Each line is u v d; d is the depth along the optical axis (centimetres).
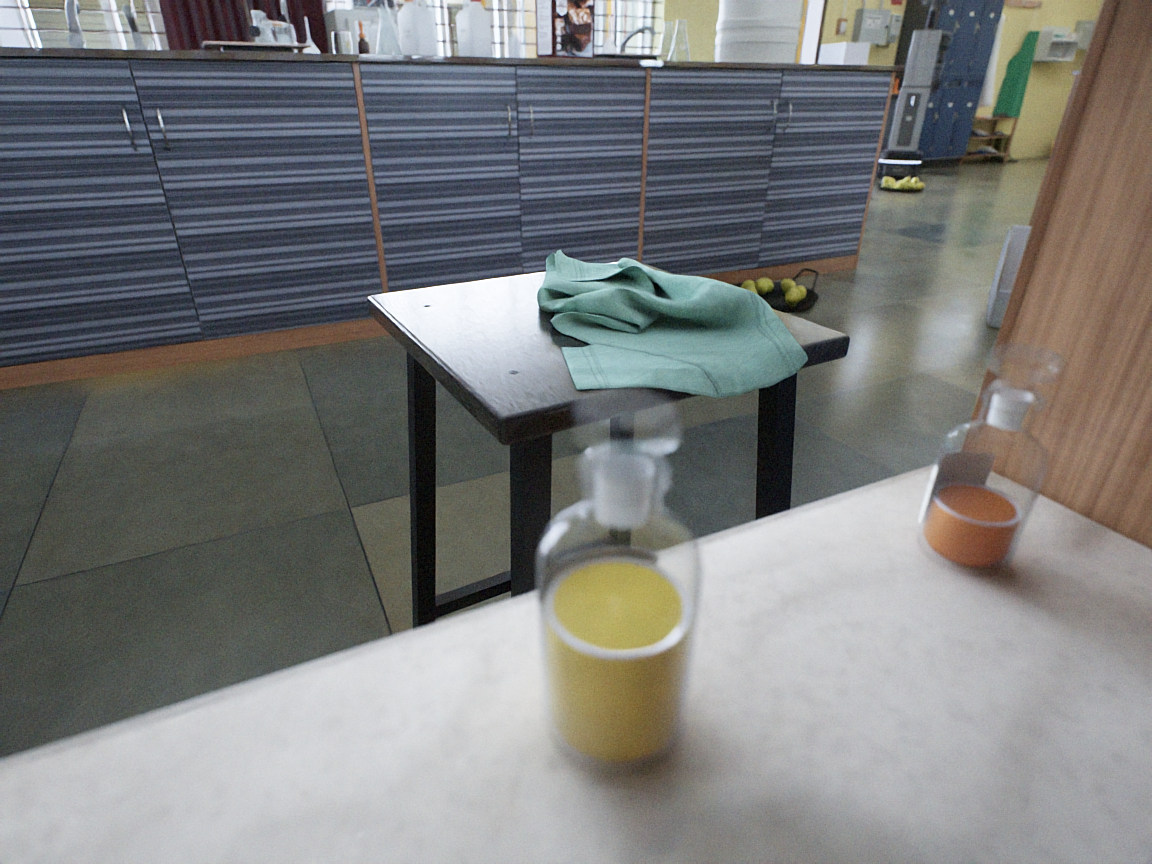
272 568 126.6
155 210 198.1
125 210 195.0
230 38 454.1
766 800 21.2
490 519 141.1
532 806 21.0
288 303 225.5
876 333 248.5
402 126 217.8
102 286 200.3
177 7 436.5
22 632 111.6
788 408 62.3
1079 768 22.2
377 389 201.6
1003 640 27.3
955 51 697.5
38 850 19.7
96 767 22.1
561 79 233.7
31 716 96.8
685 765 22.3
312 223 218.3
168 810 20.8
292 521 140.3
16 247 187.6
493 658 26.4
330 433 175.9
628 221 268.9
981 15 693.1
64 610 116.3
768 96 272.9
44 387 202.4
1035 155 889.1
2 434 175.0
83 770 22.0
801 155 292.6
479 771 22.0
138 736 23.2
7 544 133.0
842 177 307.9
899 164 657.3
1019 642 27.2
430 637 27.4
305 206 215.3
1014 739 23.2
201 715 24.0
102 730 23.5
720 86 261.6
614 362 51.8
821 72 279.1
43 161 182.3
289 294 224.4
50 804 21.0
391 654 26.6
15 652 107.7
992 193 580.0
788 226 306.2
